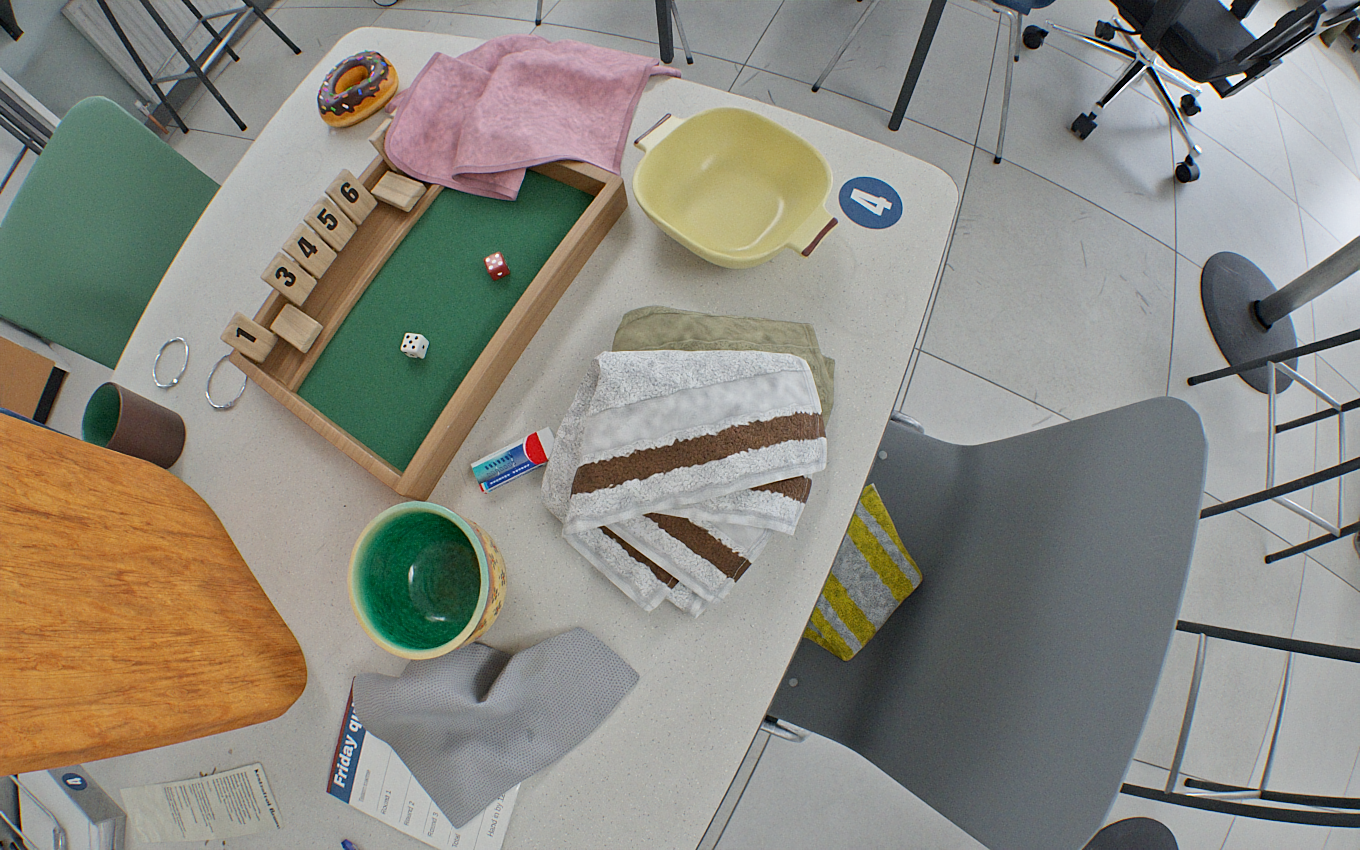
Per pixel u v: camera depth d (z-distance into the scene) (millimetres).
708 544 380
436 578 403
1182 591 309
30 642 176
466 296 463
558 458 399
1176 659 1009
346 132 533
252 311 488
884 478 712
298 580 425
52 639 192
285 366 461
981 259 1254
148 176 726
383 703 352
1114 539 398
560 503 404
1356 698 888
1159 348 1179
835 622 645
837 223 414
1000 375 1188
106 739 185
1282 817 451
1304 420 976
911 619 640
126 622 255
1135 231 1257
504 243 472
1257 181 1289
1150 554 353
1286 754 898
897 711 581
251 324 422
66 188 588
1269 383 870
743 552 378
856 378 436
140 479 364
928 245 460
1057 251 1251
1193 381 1132
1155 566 343
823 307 451
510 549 422
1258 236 1240
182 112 1615
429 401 443
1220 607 1023
